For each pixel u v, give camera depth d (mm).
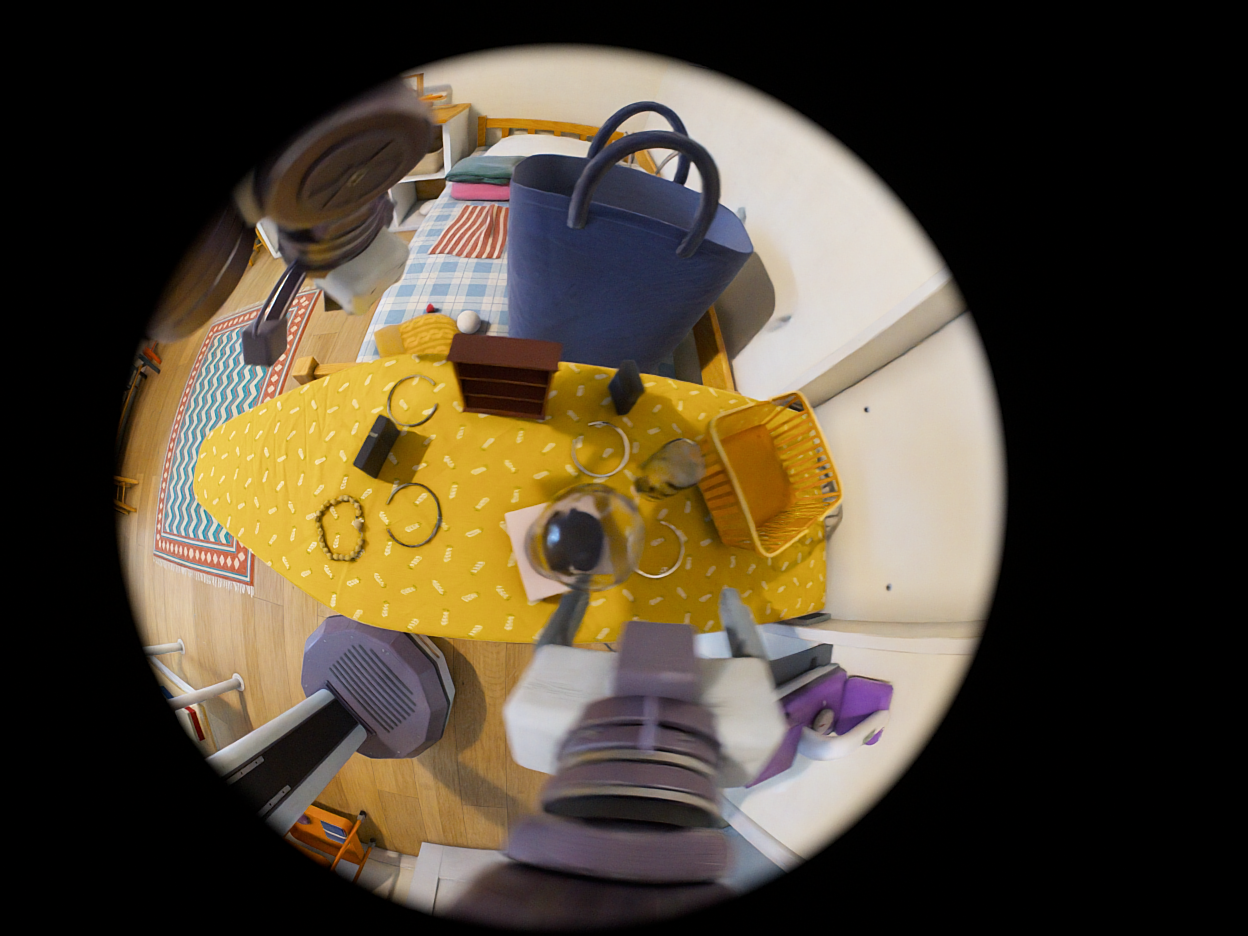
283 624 923
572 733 96
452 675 1010
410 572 279
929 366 183
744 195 479
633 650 109
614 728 88
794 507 359
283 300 115
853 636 242
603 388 349
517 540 281
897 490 253
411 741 717
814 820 190
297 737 432
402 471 298
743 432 358
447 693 848
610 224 367
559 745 99
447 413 317
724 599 206
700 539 328
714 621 311
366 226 108
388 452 296
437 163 1035
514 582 292
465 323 723
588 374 351
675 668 97
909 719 146
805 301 401
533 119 952
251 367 1106
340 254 116
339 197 65
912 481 229
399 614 268
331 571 265
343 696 712
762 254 486
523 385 296
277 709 810
